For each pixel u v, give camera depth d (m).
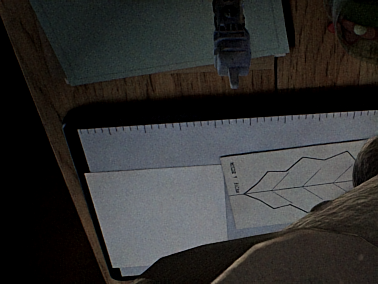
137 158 0.635
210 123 0.609
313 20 0.545
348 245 0.064
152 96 0.591
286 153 0.647
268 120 0.613
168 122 0.603
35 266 1.504
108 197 0.673
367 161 0.134
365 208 0.073
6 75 1.623
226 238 0.746
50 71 0.555
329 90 0.606
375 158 0.133
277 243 0.062
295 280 0.062
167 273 0.072
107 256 0.752
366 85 0.605
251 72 0.581
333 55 0.575
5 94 1.669
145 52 0.549
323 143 0.643
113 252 0.746
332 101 0.605
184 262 0.071
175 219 0.711
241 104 0.600
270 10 0.529
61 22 0.518
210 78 0.582
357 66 0.587
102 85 0.576
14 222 1.551
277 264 0.062
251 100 0.606
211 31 0.540
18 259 1.511
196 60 0.561
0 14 0.511
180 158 0.640
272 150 0.643
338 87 0.604
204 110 0.597
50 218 1.556
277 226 0.738
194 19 0.529
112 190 0.666
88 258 1.513
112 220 0.702
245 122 0.612
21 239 1.532
